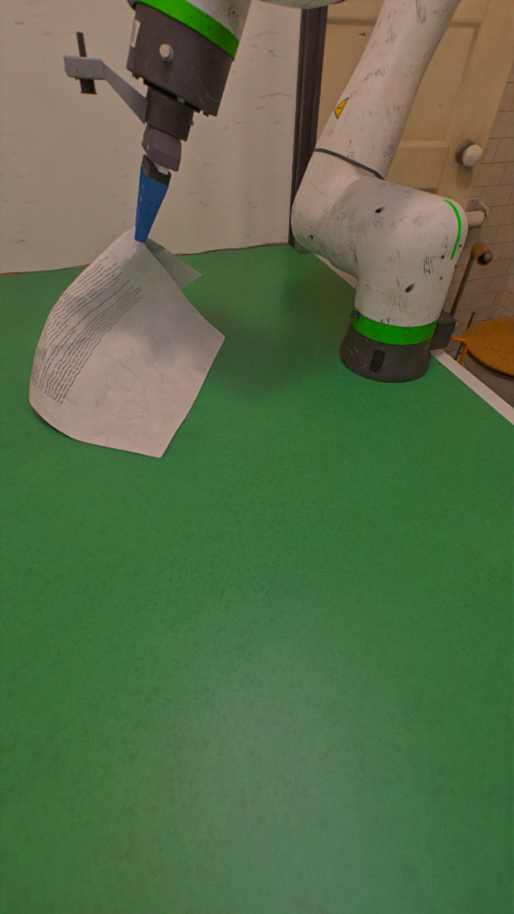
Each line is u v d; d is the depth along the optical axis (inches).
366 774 12.73
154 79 16.09
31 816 11.94
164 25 15.24
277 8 32.63
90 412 23.32
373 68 23.43
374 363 27.22
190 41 15.49
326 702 14.08
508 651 15.34
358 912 10.72
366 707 14.00
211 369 27.92
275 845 11.58
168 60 15.71
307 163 39.01
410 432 23.75
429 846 11.61
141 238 20.79
